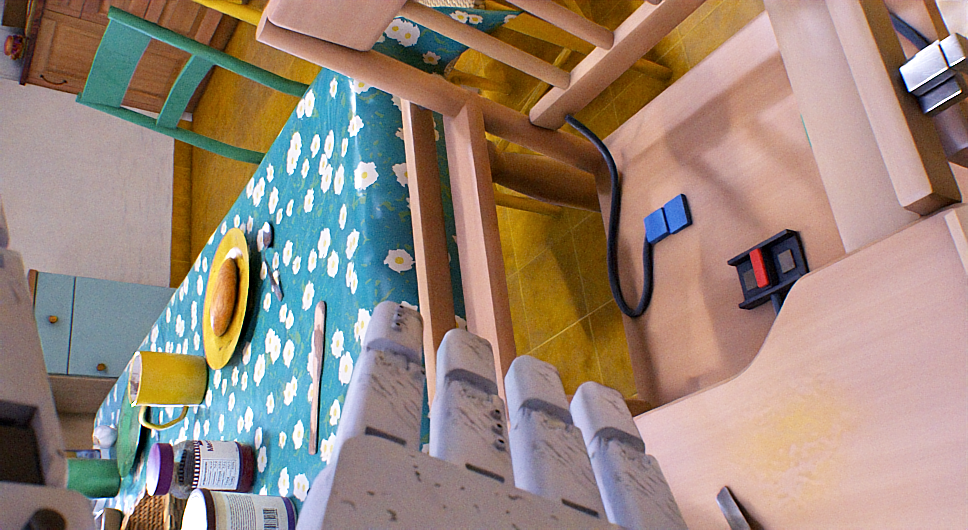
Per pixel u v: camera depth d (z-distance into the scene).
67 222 4.298
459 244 0.747
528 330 1.891
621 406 0.224
